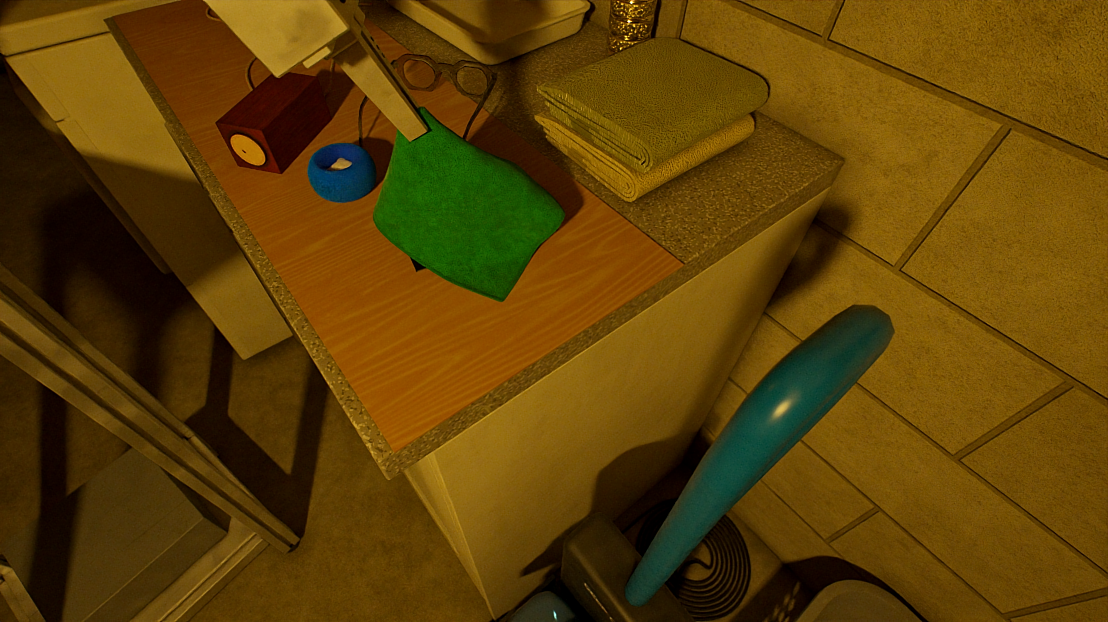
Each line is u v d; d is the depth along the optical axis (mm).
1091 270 503
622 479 1007
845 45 577
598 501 996
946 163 555
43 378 597
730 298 697
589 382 564
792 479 1027
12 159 2064
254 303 1379
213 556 1053
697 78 588
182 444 800
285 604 1135
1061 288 529
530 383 472
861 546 961
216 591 1048
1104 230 481
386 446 397
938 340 656
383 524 1241
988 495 706
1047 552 679
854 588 929
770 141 654
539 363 457
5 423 1380
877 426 798
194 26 809
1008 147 507
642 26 698
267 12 302
